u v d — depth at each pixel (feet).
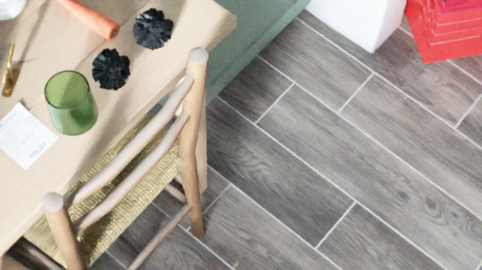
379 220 7.300
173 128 5.190
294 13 7.881
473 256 7.153
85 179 5.841
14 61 5.068
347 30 8.058
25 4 5.137
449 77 7.962
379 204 7.368
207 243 7.193
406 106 7.813
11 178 4.718
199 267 7.095
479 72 7.991
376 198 7.393
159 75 5.030
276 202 7.369
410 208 7.353
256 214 7.316
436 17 7.453
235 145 7.615
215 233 7.234
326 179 7.476
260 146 7.612
